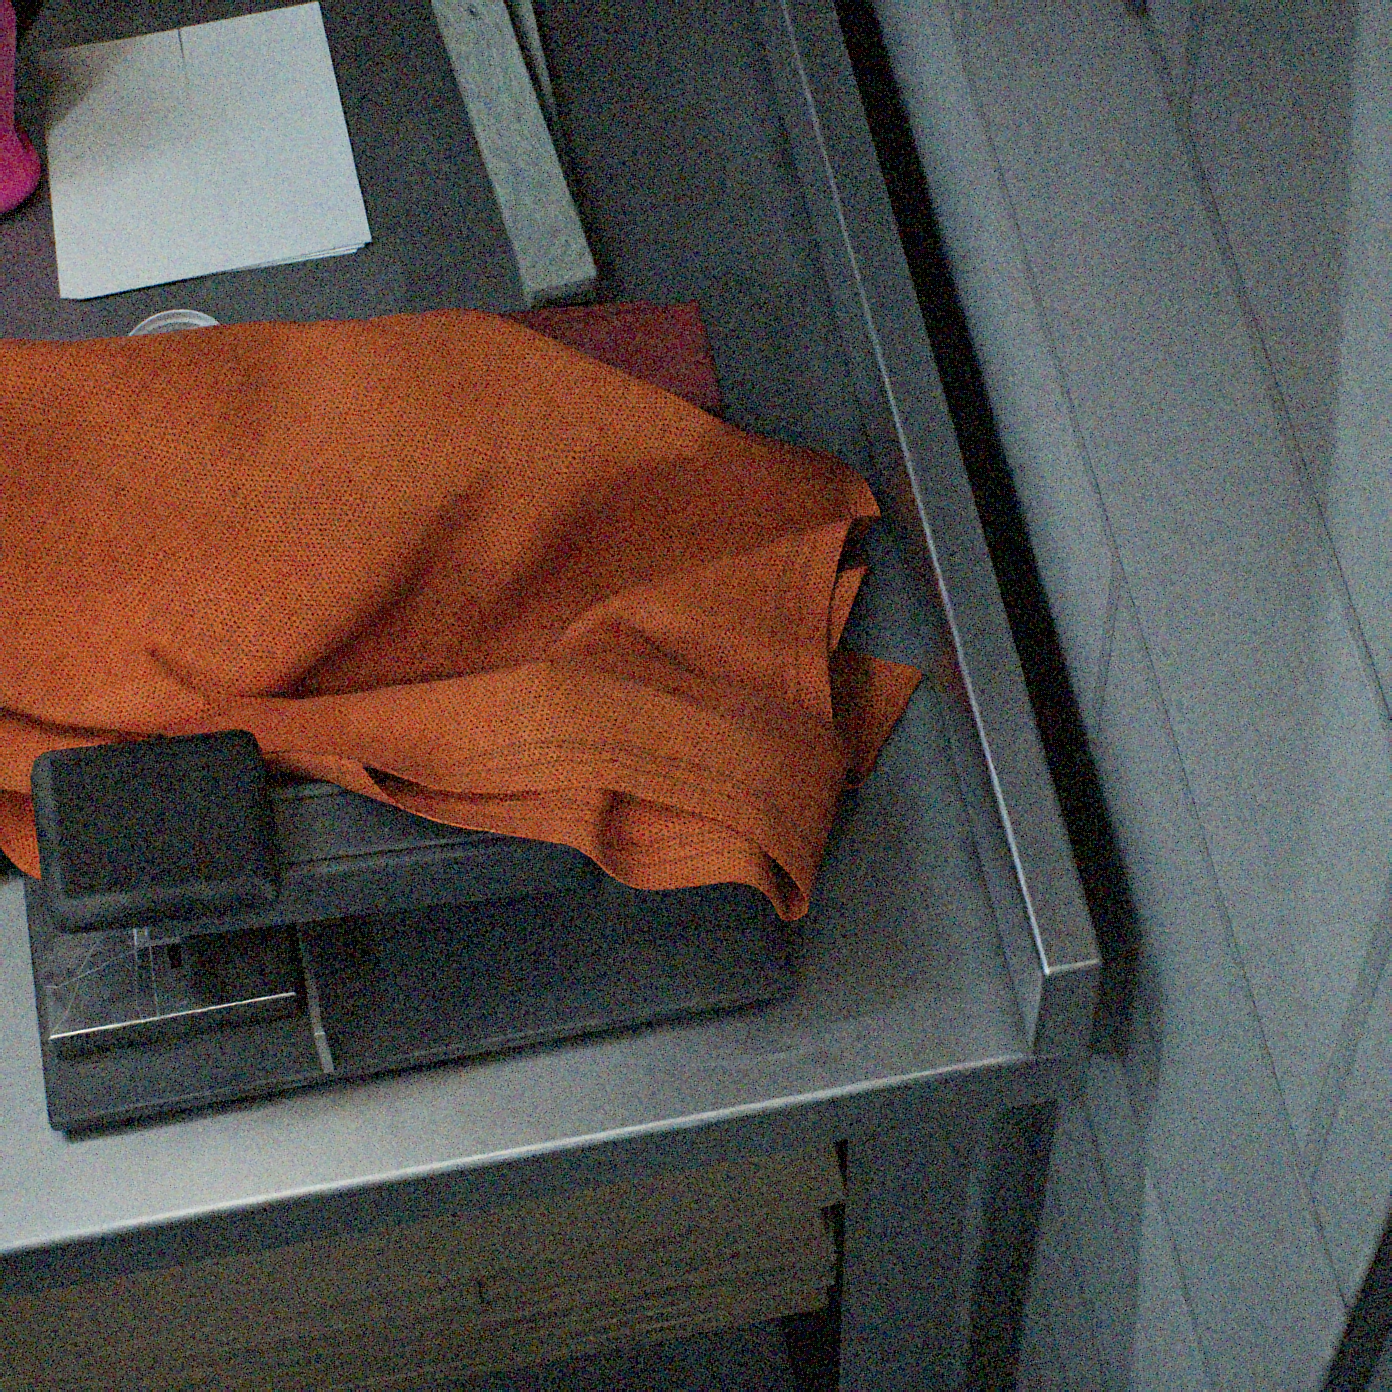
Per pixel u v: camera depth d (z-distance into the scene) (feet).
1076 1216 4.335
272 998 3.586
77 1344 5.424
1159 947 3.520
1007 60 3.493
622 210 4.216
